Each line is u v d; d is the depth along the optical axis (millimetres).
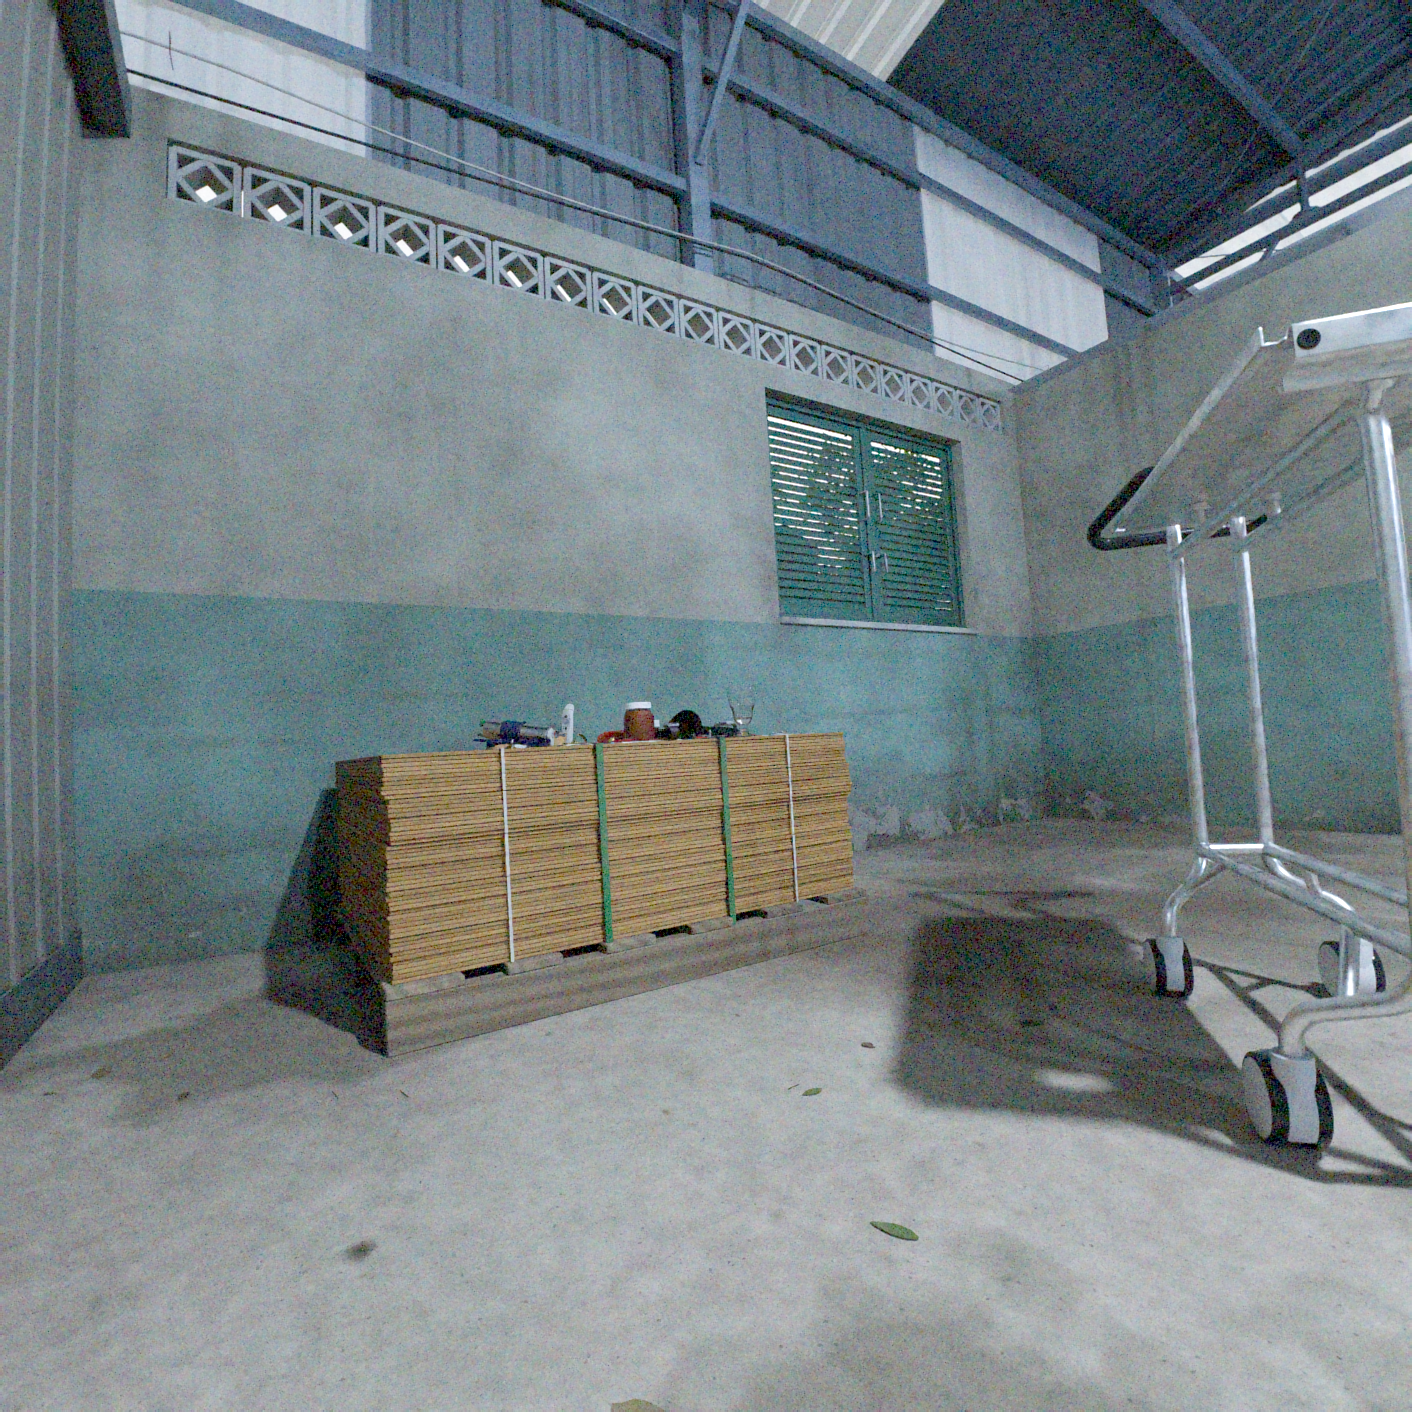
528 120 2753
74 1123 1043
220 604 2063
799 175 3610
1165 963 1289
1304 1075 791
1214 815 3353
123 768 1915
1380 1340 548
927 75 4007
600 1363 589
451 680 2399
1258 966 1437
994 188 4529
